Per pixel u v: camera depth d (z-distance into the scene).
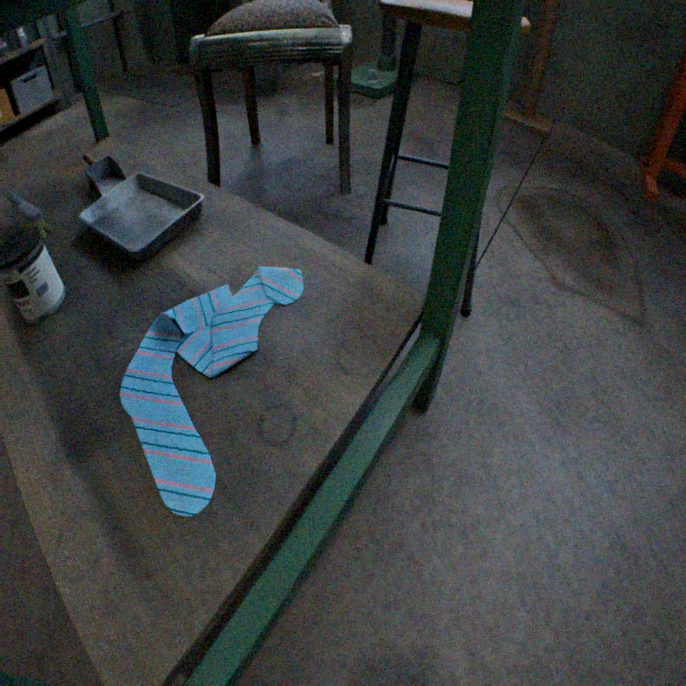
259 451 0.447
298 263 0.671
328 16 0.972
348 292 0.622
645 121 1.578
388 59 2.110
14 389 0.495
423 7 0.527
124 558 0.360
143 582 0.347
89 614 0.320
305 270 0.659
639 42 1.408
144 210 0.812
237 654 0.329
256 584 0.373
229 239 0.724
